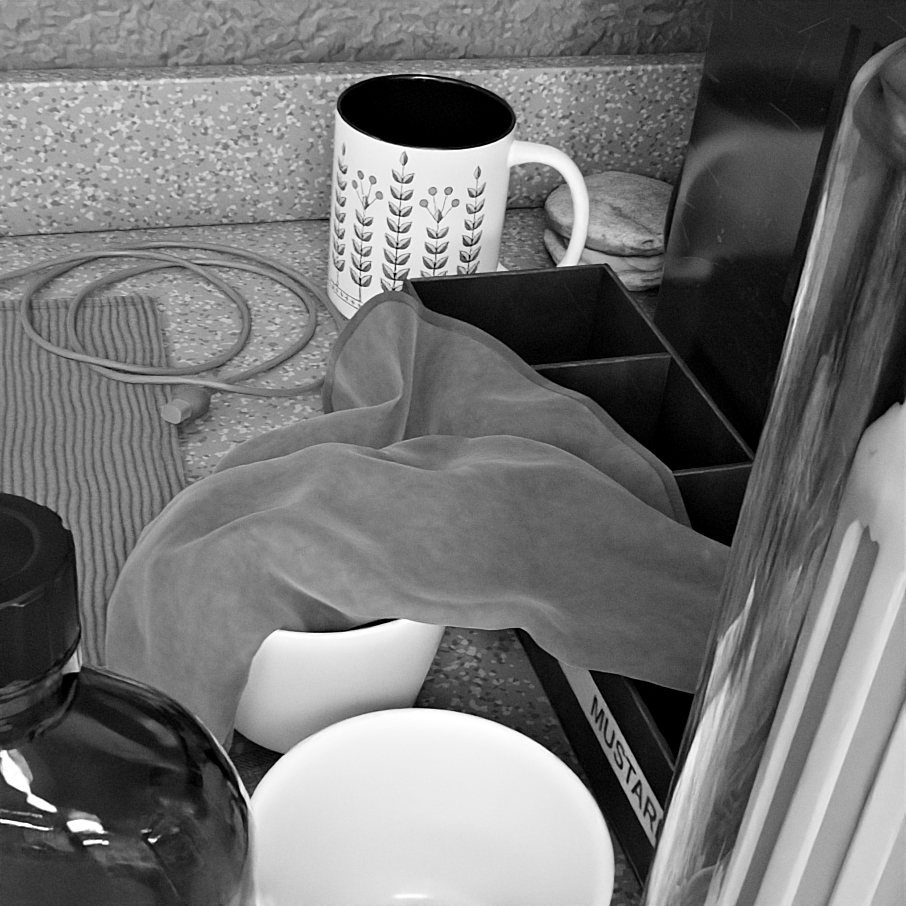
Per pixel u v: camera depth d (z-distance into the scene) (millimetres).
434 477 494
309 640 443
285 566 451
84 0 717
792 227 568
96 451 615
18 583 237
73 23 721
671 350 619
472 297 661
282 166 774
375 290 702
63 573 242
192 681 454
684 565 503
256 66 753
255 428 644
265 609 445
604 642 457
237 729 494
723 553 508
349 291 713
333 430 573
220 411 651
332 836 426
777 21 564
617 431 563
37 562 242
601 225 749
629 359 611
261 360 686
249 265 748
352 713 473
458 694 528
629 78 801
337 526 466
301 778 410
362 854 435
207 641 446
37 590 238
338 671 455
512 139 686
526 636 543
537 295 670
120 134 740
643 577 492
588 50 806
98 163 745
